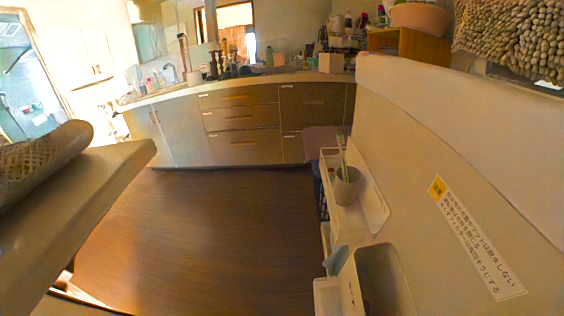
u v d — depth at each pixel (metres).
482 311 0.063
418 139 0.197
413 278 0.173
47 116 1.110
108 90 1.301
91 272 0.520
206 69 1.341
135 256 0.702
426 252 0.161
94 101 1.124
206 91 1.031
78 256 0.568
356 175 0.407
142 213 1.003
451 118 0.128
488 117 0.083
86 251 0.619
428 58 0.540
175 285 0.617
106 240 0.737
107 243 0.720
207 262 0.764
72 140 0.053
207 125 1.178
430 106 0.159
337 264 0.629
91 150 0.080
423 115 0.175
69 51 0.655
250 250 0.848
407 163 0.227
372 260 0.298
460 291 0.092
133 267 0.639
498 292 0.056
